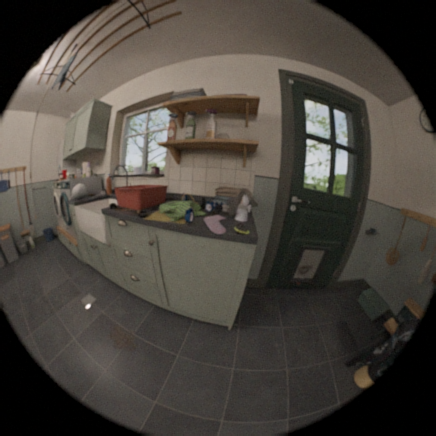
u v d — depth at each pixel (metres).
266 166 1.028
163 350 0.566
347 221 0.935
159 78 0.976
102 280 1.053
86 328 0.472
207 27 0.400
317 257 1.872
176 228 0.619
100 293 0.880
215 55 0.787
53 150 1.191
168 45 0.585
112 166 1.446
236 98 0.724
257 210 1.135
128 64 0.713
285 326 0.783
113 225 0.771
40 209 1.126
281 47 0.511
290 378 0.320
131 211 0.768
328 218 0.990
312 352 0.464
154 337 0.654
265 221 1.142
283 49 0.529
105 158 1.394
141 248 0.746
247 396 0.258
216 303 0.725
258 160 1.031
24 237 0.726
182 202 0.781
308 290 1.172
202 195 1.206
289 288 1.252
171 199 1.256
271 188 1.063
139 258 0.767
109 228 0.783
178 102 0.801
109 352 0.393
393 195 0.641
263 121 0.932
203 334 0.757
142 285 0.862
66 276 0.845
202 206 0.956
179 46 0.624
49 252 1.020
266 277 1.275
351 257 0.984
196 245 0.643
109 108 1.149
